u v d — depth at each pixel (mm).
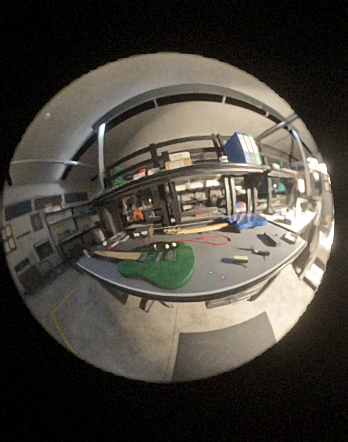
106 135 940
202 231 619
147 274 291
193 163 775
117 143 1342
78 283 741
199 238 551
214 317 349
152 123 1033
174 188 760
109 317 380
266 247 237
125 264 365
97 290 734
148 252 446
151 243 639
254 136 918
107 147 1321
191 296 199
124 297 639
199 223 786
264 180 624
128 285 273
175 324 377
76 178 1802
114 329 251
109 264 422
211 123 1015
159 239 687
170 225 947
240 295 227
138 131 1182
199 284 237
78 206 1979
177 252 407
